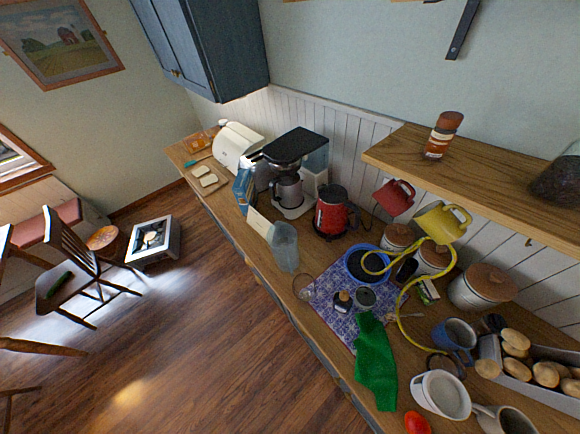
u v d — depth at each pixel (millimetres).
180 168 1493
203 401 1316
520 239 572
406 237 776
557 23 360
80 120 1948
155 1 891
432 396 473
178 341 1566
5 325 1828
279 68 960
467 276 623
